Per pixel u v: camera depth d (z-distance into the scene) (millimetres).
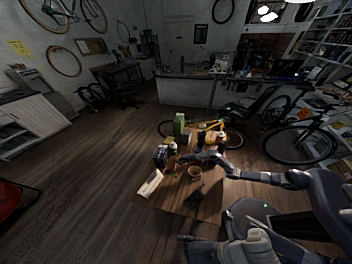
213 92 2465
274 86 1524
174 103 3243
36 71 2074
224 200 1415
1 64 1891
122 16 3703
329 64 2610
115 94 2741
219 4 3946
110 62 3697
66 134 2411
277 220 972
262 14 5095
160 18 4568
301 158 1863
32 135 2204
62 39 2508
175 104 3262
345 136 1477
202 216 739
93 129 2524
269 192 1480
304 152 1954
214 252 340
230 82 2438
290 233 842
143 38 4840
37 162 1887
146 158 1912
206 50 5007
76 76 2808
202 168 1000
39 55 2253
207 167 1007
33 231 1219
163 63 5827
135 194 847
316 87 2144
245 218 545
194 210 764
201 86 2703
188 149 1167
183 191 857
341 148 1887
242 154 1943
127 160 1888
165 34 4916
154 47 5381
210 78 2488
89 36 2973
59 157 1957
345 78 2050
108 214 1324
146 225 1242
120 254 1081
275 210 1130
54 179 1658
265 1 4804
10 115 1788
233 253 310
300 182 632
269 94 1506
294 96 2396
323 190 563
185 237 412
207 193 844
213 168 999
